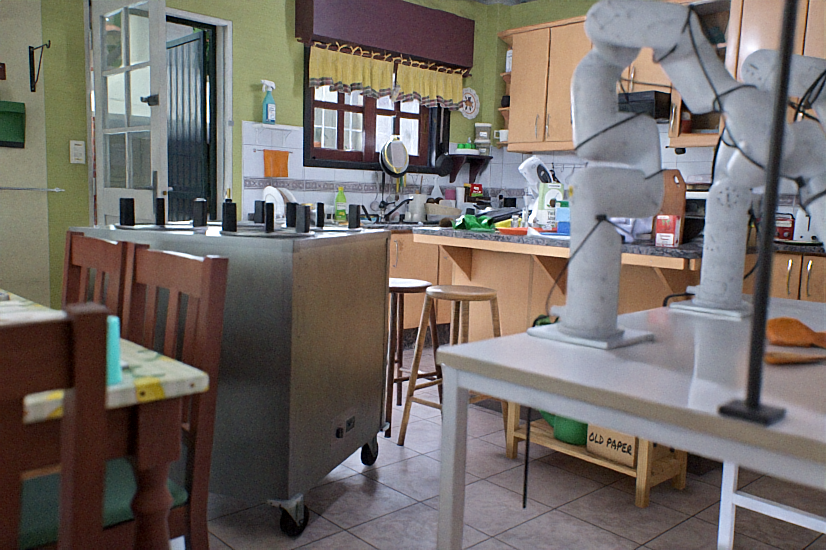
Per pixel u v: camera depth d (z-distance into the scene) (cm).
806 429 88.1
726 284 178.8
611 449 267.7
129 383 114.7
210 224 265.4
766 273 89.8
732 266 178.3
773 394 103.6
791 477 87.1
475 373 119.3
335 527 234.2
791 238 424.5
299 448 219.6
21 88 365.6
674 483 276.6
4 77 358.9
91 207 394.2
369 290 264.0
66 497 85.3
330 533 230.0
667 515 252.4
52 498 139.6
